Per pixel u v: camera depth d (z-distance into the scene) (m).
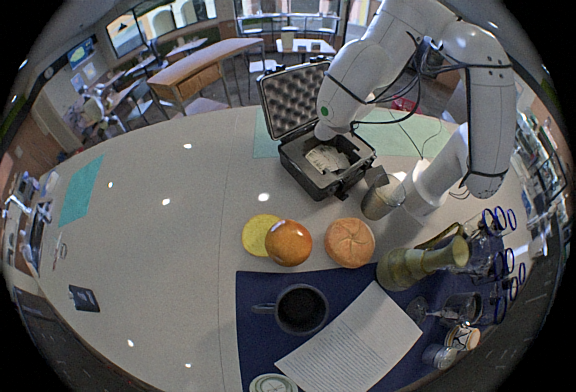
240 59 3.349
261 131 0.551
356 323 0.285
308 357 0.254
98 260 0.336
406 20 0.113
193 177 0.473
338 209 0.416
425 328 0.249
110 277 0.316
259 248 0.363
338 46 3.296
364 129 0.555
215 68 1.116
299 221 0.404
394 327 0.268
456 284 0.287
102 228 0.390
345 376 0.222
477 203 0.400
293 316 0.295
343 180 0.377
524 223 0.307
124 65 2.721
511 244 0.288
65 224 0.384
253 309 0.245
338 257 0.327
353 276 0.337
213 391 0.200
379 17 0.137
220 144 0.531
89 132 2.326
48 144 1.649
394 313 0.285
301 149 0.424
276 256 0.325
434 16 0.084
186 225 0.403
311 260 0.360
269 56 3.352
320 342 0.271
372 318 0.286
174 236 0.388
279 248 0.325
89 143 2.347
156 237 0.385
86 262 0.324
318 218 0.406
